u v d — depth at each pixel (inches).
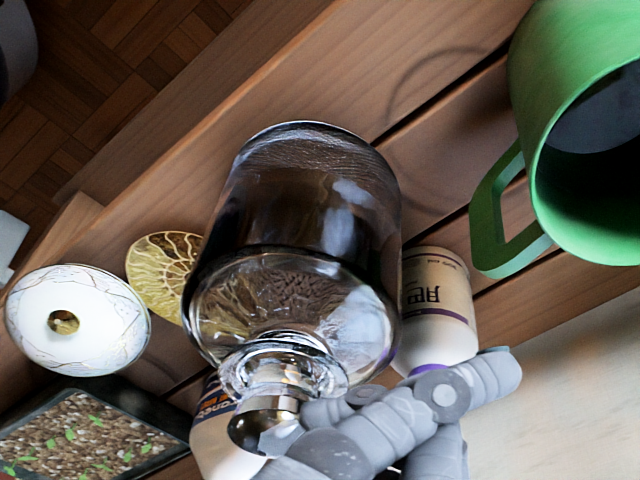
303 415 7.91
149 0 30.12
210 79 26.57
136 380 22.11
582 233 12.44
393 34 13.40
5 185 37.59
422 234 17.97
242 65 26.18
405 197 16.64
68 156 36.30
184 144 15.19
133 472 24.49
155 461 23.93
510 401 22.16
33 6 30.09
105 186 30.37
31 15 30.40
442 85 14.32
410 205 16.85
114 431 22.37
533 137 10.46
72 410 21.28
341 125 14.97
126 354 17.50
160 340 20.55
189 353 21.12
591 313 22.17
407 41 13.52
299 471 5.66
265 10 24.57
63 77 32.78
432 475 6.36
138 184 16.02
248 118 14.72
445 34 13.45
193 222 16.95
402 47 13.62
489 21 13.28
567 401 20.54
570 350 21.77
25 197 38.30
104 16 30.58
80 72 32.62
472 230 14.12
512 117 15.01
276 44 25.59
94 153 36.23
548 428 20.39
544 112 10.16
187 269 17.65
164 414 22.57
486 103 14.70
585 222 12.80
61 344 16.49
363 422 6.07
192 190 16.17
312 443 5.85
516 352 23.44
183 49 31.96
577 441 19.37
